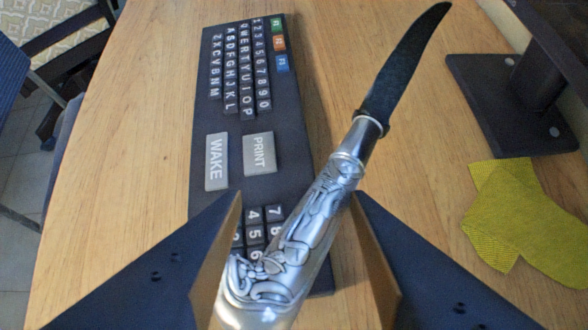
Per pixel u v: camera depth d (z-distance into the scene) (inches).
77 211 12.74
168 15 20.56
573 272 10.57
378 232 3.98
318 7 20.30
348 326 10.30
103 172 13.80
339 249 11.77
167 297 2.66
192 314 2.84
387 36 18.50
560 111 15.13
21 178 47.97
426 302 2.65
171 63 17.67
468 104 15.29
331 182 5.45
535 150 13.21
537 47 12.80
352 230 12.15
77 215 12.63
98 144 14.68
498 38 18.66
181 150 14.33
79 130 15.23
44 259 11.51
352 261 11.51
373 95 6.94
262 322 4.21
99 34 42.25
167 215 12.62
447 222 12.19
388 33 18.67
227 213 4.52
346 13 19.87
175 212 12.69
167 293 2.71
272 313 4.29
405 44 8.00
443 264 3.22
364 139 5.98
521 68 14.24
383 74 7.31
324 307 10.67
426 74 16.68
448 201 12.67
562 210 12.03
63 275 11.18
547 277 10.70
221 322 4.35
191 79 16.85
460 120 14.94
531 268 10.96
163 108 15.78
